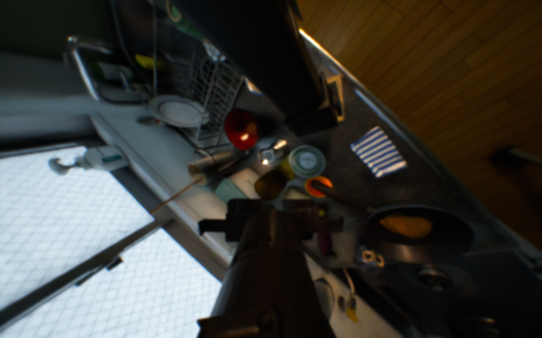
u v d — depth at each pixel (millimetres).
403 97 764
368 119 258
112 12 413
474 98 641
